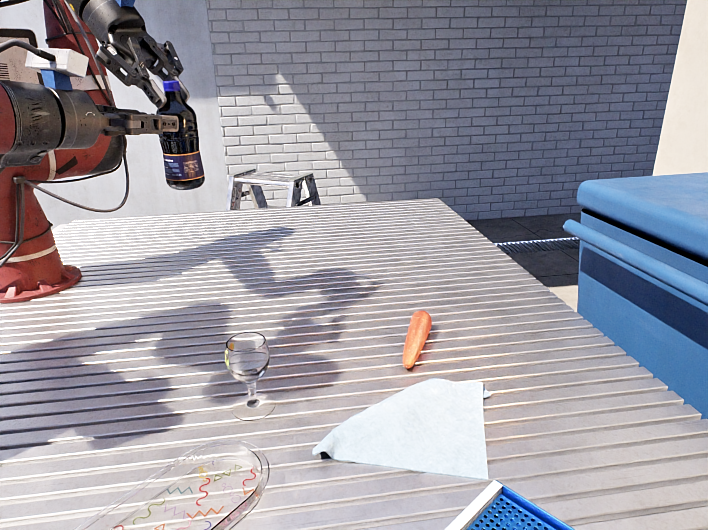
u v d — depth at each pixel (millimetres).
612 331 1111
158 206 4010
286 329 958
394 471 611
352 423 672
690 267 866
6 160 591
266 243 1422
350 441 648
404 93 3966
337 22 3706
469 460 620
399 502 566
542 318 966
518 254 3630
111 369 834
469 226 1527
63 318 1014
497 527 496
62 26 1029
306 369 821
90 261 1319
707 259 837
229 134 3880
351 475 605
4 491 594
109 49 702
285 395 757
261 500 573
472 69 3977
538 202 4488
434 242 1401
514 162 4314
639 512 553
